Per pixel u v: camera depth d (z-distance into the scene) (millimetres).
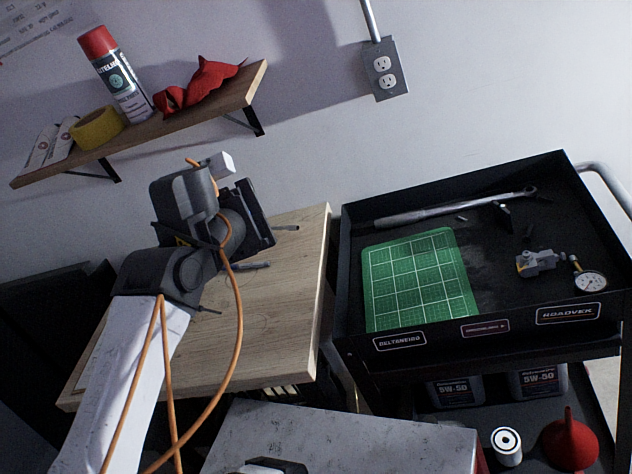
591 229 914
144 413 416
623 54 928
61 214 1370
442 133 1084
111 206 1330
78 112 1142
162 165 1221
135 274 458
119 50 934
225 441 854
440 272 978
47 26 1007
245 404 902
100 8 974
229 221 573
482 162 1122
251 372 880
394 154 1132
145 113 988
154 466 344
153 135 921
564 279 851
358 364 907
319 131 1112
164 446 1217
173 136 1161
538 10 894
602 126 1031
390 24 940
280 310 980
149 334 399
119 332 426
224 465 817
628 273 778
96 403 394
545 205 1012
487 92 1010
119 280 464
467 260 978
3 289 1468
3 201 1360
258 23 965
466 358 828
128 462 393
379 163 1153
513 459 1231
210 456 841
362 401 1583
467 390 1384
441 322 807
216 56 1019
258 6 943
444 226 1085
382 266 1058
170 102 1028
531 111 1027
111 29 1001
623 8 874
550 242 929
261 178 1217
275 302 1005
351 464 733
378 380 936
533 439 1302
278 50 997
